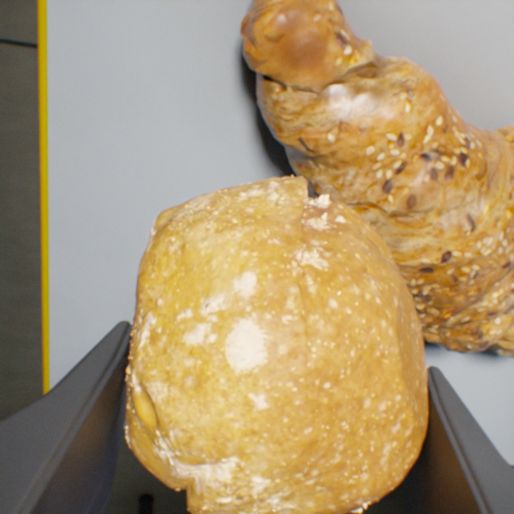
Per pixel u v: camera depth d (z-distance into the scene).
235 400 0.114
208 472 0.120
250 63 0.233
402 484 1.821
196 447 0.117
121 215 0.300
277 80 0.232
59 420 0.111
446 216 0.243
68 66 0.260
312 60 0.226
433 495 0.127
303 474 0.119
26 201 1.288
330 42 0.226
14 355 1.530
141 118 0.272
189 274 0.119
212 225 0.121
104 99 0.268
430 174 0.238
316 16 0.223
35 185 1.267
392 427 0.122
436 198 0.240
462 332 0.283
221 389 0.114
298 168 0.252
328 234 0.124
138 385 0.122
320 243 0.123
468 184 0.242
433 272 0.251
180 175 0.288
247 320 0.113
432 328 0.288
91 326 0.339
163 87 0.265
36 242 1.345
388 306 0.120
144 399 0.122
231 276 0.116
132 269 0.318
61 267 0.317
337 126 0.231
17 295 1.425
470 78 0.263
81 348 0.348
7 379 1.576
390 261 0.130
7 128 1.198
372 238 0.130
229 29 0.251
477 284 0.257
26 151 1.225
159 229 0.129
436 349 0.349
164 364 0.118
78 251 0.312
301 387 0.113
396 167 0.236
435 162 0.238
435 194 0.239
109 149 0.281
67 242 0.309
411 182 0.239
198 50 0.256
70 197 0.294
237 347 0.113
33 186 1.268
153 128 0.275
